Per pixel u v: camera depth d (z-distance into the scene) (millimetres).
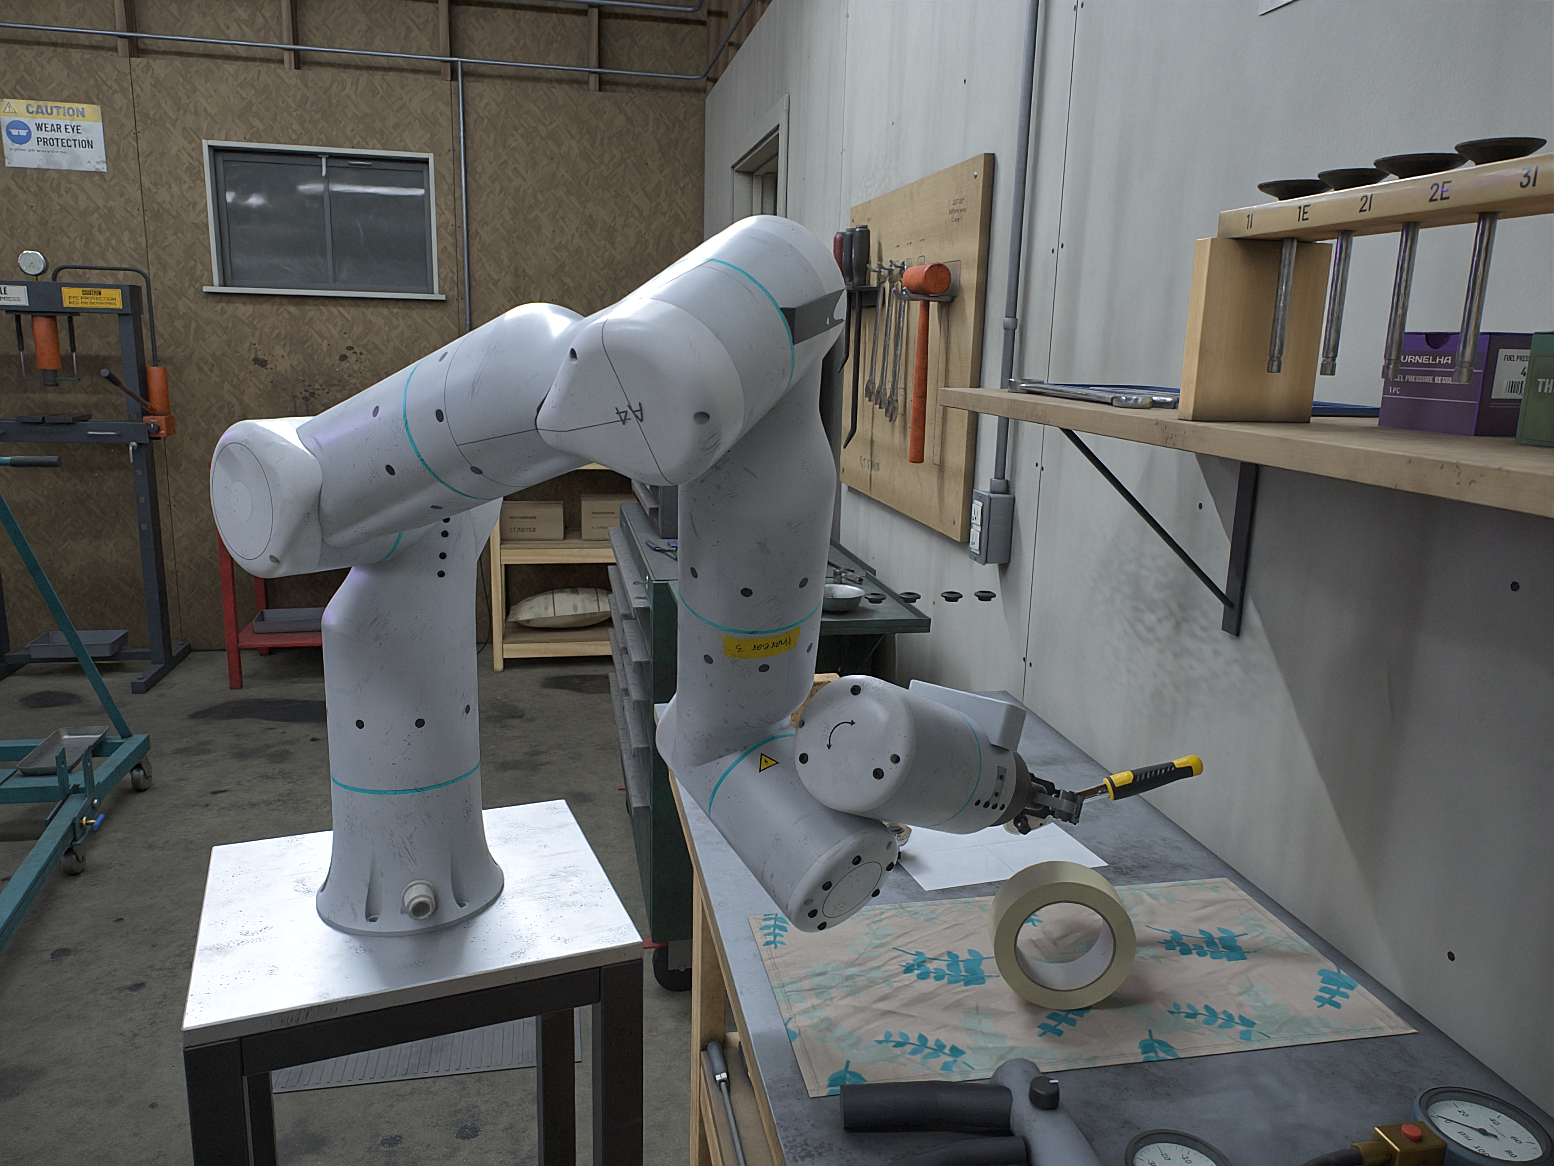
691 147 4883
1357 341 972
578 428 610
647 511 2658
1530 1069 812
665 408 573
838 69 2662
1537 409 618
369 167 4719
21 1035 2263
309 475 775
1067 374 1514
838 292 672
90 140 4425
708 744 851
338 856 944
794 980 932
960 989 925
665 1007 2413
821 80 2826
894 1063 828
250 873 1022
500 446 666
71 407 4616
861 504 2525
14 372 4548
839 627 1864
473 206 4758
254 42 4448
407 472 720
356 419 743
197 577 4855
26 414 4589
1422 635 905
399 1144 1988
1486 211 557
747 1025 870
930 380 1997
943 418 1935
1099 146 1418
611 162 4831
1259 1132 768
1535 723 803
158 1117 2040
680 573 761
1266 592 1101
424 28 4688
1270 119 1084
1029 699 1652
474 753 964
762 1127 1479
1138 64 1322
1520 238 809
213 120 4498
